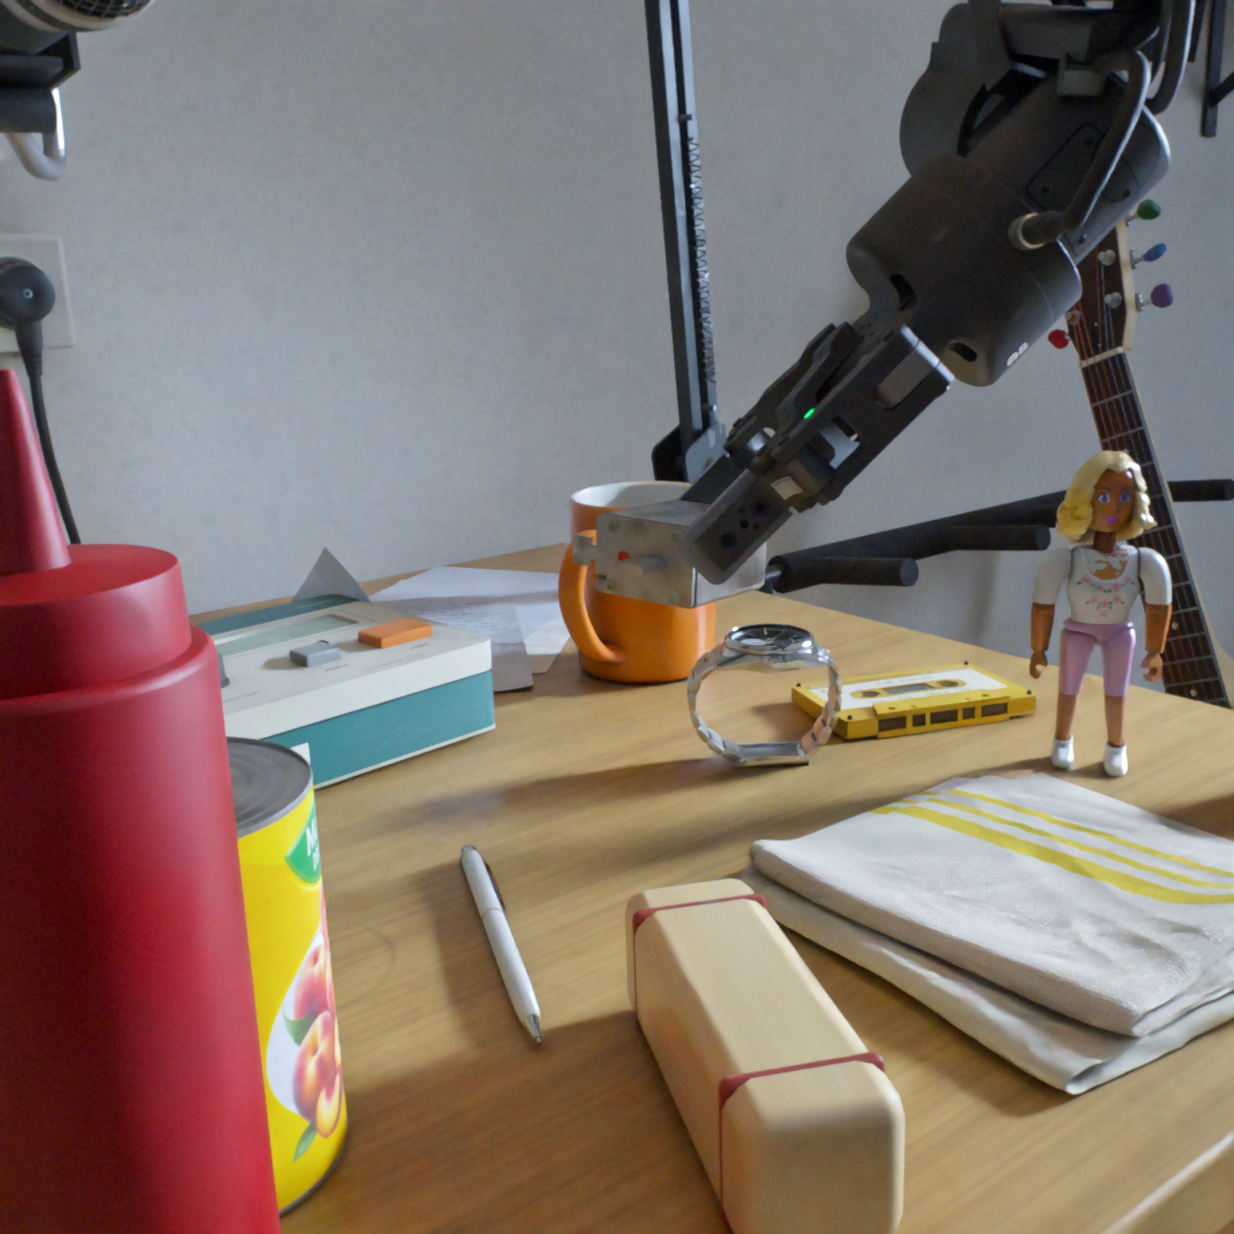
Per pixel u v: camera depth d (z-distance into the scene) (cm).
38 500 21.7
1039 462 147.9
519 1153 34.8
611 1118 36.1
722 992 34.4
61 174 54.3
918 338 46.2
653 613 70.0
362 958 44.8
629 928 39.4
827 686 67.4
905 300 47.1
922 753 60.6
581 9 101.4
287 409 93.2
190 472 89.9
